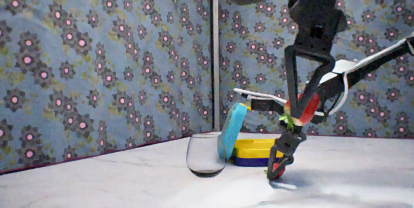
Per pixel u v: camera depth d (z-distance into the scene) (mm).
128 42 1128
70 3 917
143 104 1235
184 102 1480
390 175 687
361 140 1241
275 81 1530
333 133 1395
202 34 1599
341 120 1384
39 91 825
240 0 373
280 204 532
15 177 703
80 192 603
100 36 1028
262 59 1558
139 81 1205
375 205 503
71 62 927
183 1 1456
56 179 697
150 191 617
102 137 1036
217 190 622
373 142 1179
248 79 1591
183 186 653
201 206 530
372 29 1290
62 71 898
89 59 967
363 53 1317
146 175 746
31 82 813
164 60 1313
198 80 1581
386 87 1276
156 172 776
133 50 1160
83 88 955
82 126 956
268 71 1546
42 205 521
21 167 792
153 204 541
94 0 987
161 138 1310
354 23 1338
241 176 729
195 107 1529
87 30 959
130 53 1140
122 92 1099
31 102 815
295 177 707
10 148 767
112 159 938
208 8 1630
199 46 1587
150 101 1265
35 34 814
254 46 1572
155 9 1269
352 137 1336
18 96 787
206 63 1619
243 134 1525
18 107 787
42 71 828
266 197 572
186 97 1486
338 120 1389
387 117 1278
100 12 1025
